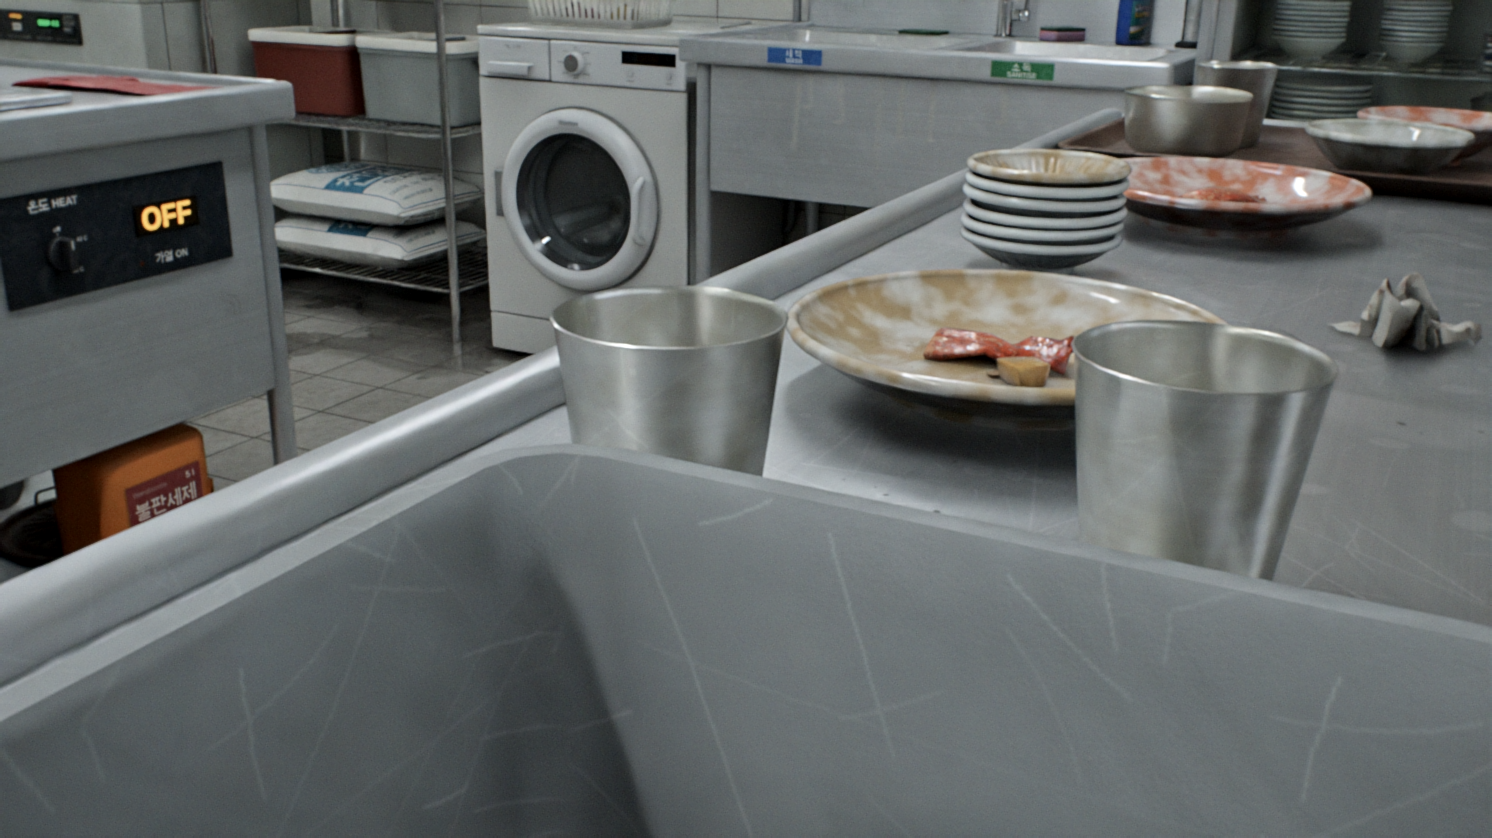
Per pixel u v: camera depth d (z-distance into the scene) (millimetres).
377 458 463
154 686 194
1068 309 644
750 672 256
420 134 3642
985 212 765
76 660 190
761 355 398
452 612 249
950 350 586
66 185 1744
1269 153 1227
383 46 3752
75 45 3859
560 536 268
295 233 4043
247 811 208
